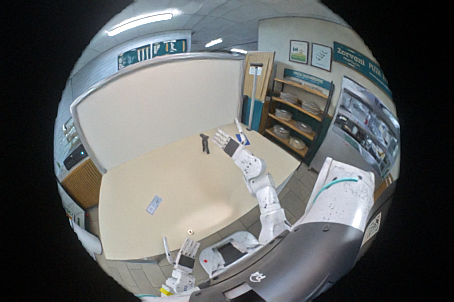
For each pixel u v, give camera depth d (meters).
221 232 1.039
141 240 0.332
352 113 2.818
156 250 0.317
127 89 0.515
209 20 1.316
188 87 0.830
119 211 0.417
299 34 0.850
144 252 0.278
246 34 2.274
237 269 0.056
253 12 0.876
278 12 0.659
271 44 1.425
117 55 0.991
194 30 1.839
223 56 0.773
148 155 0.872
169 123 0.912
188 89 0.840
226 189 0.672
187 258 0.275
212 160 0.864
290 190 1.464
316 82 1.149
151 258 0.598
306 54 1.019
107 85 0.366
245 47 4.160
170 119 0.898
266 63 1.439
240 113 1.302
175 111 0.886
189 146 0.989
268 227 0.288
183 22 1.200
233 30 2.011
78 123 0.248
